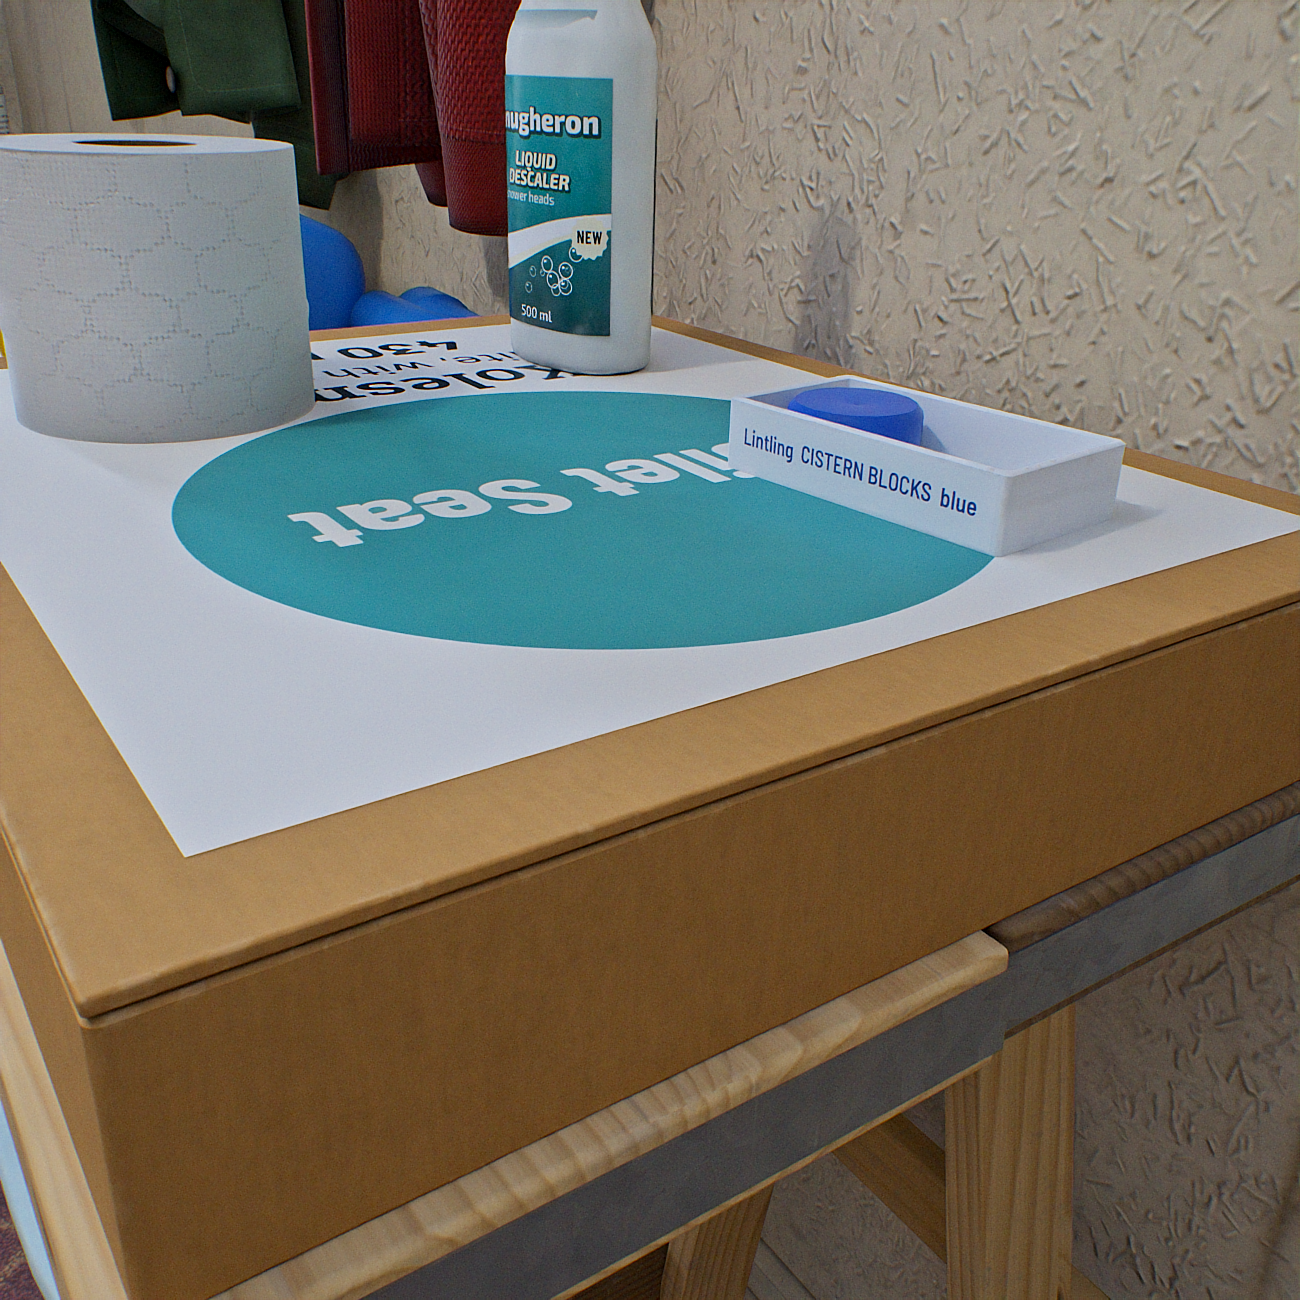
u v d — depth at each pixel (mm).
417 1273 245
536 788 256
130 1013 202
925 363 658
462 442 486
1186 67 512
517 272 603
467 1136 254
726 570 369
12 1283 1148
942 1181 691
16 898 251
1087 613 348
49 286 452
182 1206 221
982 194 606
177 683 294
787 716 288
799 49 685
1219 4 496
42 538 378
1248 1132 595
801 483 438
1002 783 318
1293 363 501
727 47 732
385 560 369
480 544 384
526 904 241
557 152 559
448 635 322
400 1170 247
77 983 200
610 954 259
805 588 358
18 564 359
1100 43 540
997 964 329
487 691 294
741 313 772
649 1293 861
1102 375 573
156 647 311
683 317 821
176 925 213
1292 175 486
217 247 458
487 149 740
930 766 298
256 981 213
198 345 466
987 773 312
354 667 304
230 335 472
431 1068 242
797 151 703
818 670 309
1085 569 377
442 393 556
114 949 207
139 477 435
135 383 463
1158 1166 644
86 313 453
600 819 246
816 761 274
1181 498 443
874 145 656
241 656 308
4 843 247
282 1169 231
